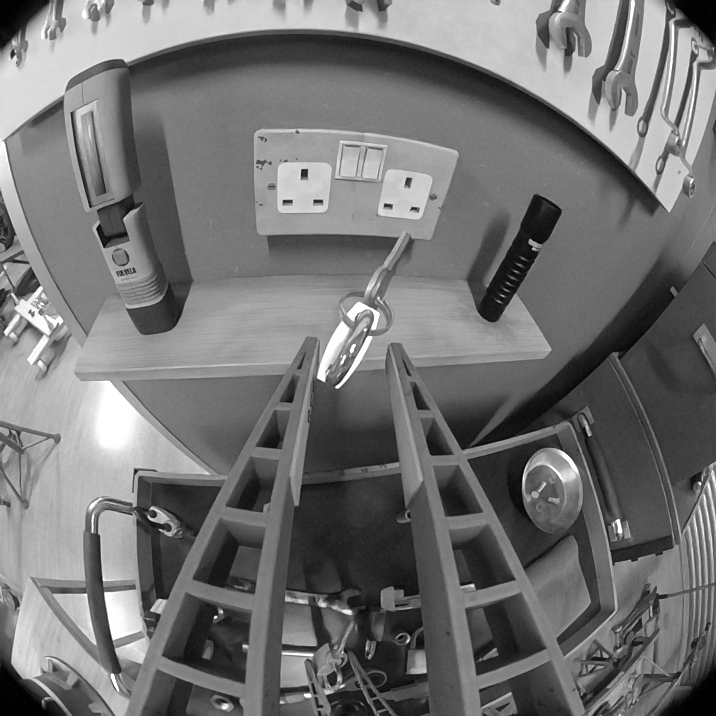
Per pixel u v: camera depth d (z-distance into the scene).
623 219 0.250
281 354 0.223
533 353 0.277
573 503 0.339
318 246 0.265
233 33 0.073
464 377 0.543
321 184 0.172
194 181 0.179
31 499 0.596
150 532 0.260
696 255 0.300
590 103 0.112
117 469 0.923
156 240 0.212
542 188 0.226
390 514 0.343
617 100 0.085
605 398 0.452
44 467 0.746
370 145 0.152
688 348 0.250
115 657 0.088
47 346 1.053
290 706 0.139
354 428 0.659
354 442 0.744
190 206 0.197
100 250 0.193
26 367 1.018
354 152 0.152
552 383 0.691
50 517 0.611
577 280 0.353
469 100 0.153
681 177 0.137
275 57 0.111
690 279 0.227
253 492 0.055
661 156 0.127
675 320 0.277
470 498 0.050
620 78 0.065
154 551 0.245
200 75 0.105
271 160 0.150
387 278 0.107
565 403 0.575
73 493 0.756
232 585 0.244
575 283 0.359
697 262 0.321
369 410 0.589
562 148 0.181
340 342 0.097
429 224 0.212
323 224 0.200
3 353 0.978
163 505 0.290
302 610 0.246
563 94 0.113
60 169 0.104
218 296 0.253
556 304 0.397
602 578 0.254
